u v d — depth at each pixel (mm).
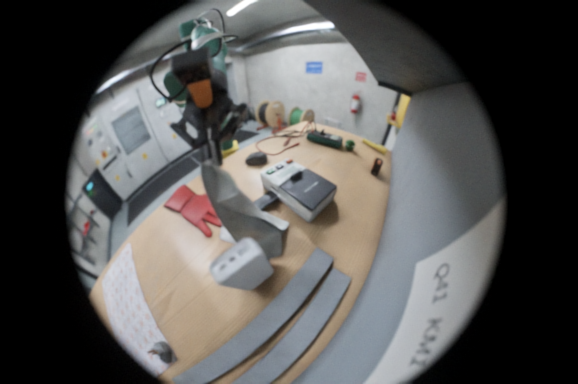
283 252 281
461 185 63
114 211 1231
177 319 151
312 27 939
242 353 125
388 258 188
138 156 1531
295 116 2403
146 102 1133
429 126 167
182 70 61
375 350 59
